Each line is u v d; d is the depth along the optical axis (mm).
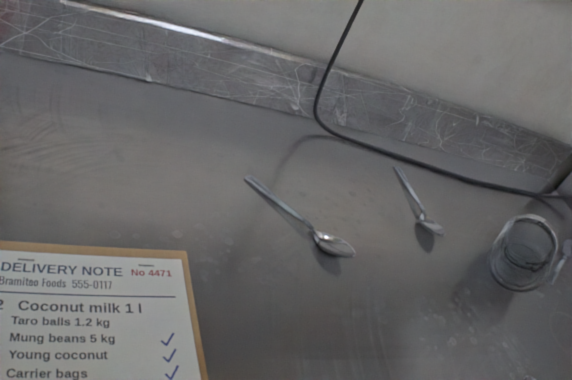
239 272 379
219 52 535
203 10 526
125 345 287
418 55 616
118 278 324
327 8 549
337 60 603
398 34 589
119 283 321
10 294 279
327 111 621
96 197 380
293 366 329
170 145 470
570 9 594
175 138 482
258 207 449
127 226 370
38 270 302
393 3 556
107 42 501
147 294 324
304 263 415
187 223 398
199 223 404
